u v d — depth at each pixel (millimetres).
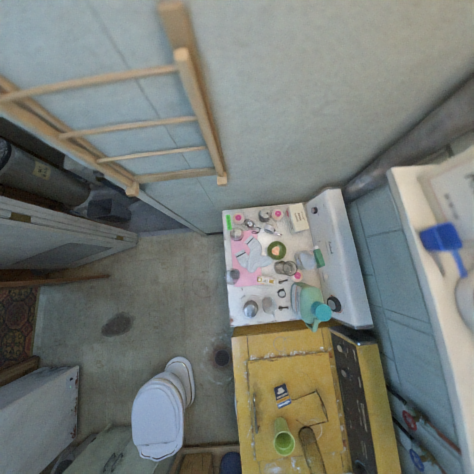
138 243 1828
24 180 1381
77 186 1824
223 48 265
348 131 484
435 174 326
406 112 427
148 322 1642
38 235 978
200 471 1171
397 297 622
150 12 213
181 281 1726
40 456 1114
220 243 1808
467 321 288
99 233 1353
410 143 428
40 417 1168
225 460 1249
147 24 225
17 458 989
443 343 295
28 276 1584
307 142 518
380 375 582
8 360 1575
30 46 224
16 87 272
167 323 1636
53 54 239
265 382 721
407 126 479
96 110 342
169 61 275
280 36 256
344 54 287
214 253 1785
